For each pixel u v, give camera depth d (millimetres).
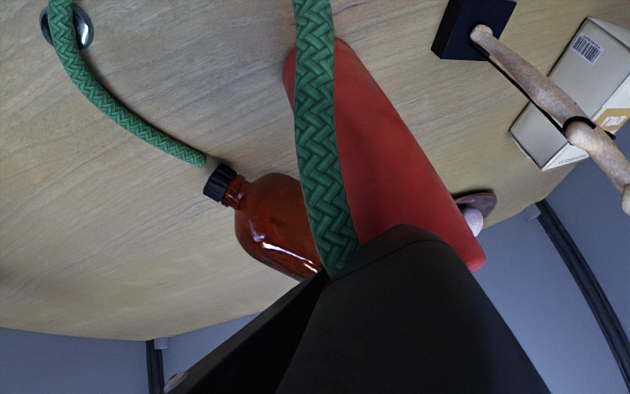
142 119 168
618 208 452
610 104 188
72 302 390
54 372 485
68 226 230
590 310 565
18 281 283
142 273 366
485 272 700
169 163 210
